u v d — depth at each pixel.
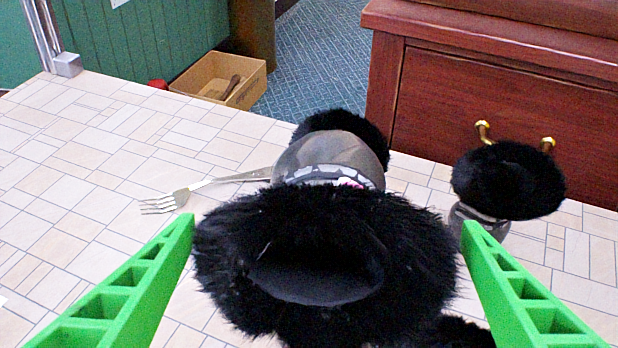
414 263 0.135
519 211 0.349
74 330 0.101
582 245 0.472
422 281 0.137
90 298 0.110
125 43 1.704
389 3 0.629
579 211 0.509
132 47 1.744
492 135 0.670
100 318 0.114
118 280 0.120
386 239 0.128
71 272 0.433
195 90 2.117
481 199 0.358
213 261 0.153
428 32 0.590
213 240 0.151
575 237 0.480
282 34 2.619
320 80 2.253
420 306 0.142
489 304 0.126
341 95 2.158
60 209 0.493
